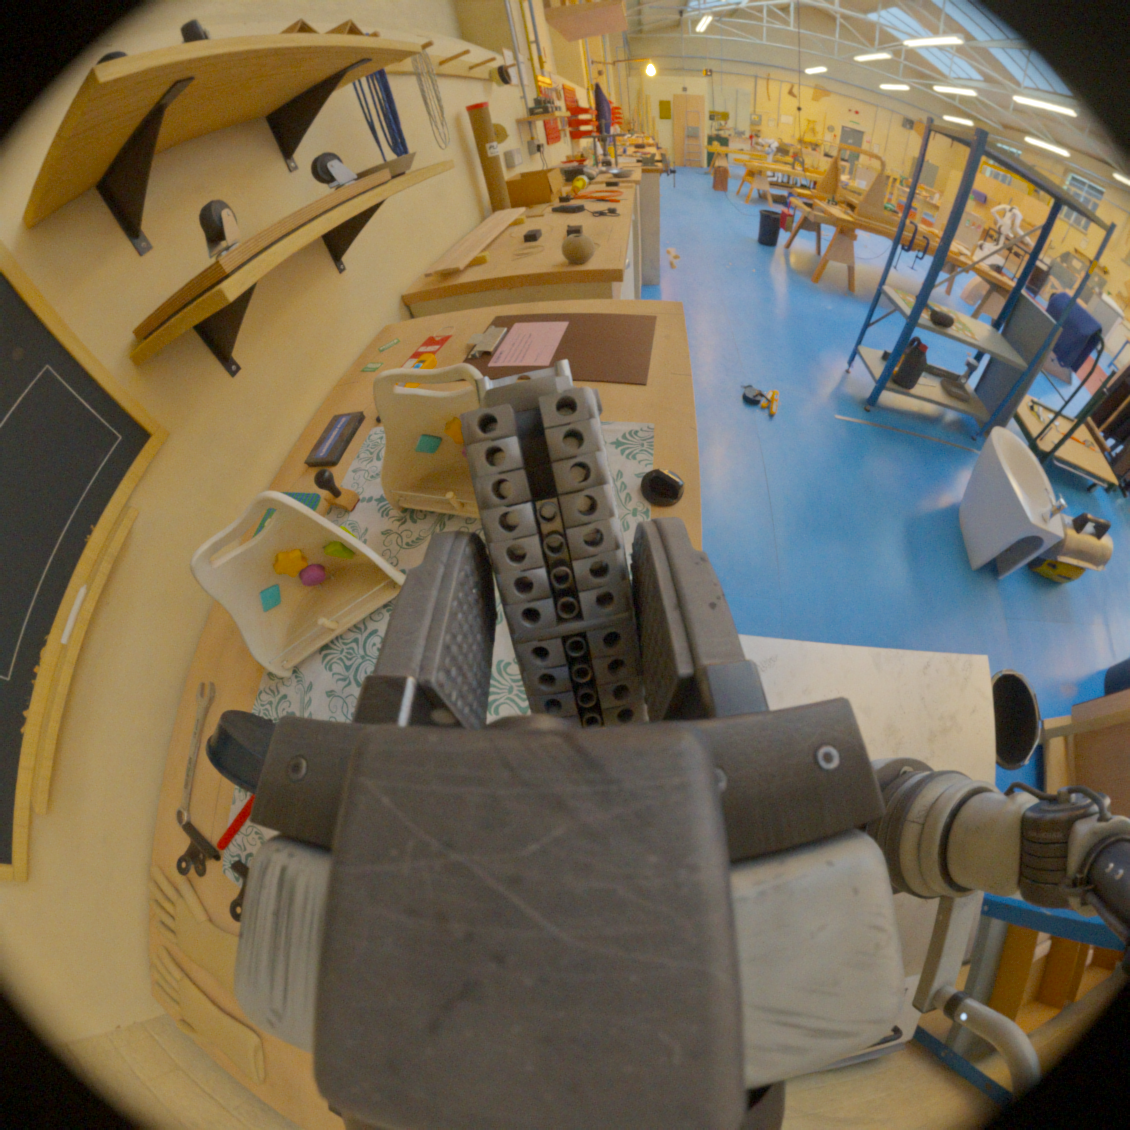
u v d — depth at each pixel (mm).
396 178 398
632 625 96
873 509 1301
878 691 398
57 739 183
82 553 237
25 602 161
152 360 290
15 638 145
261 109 214
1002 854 121
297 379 566
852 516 1302
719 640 64
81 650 238
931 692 376
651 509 404
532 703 99
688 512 397
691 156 5692
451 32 685
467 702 82
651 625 84
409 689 61
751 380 1730
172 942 189
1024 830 111
